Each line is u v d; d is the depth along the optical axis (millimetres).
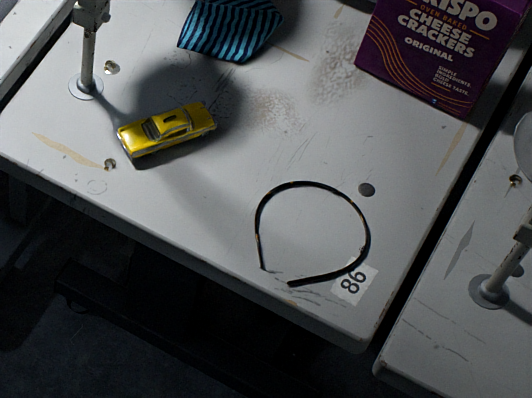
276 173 1517
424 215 1485
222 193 1502
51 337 2234
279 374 2060
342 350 2220
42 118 1562
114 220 1499
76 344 2226
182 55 1615
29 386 2183
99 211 1503
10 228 2211
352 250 1459
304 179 1512
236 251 1459
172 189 1505
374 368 1396
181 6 1659
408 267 1449
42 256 2323
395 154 1531
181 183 1510
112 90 1585
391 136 1546
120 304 2130
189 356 2091
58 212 2374
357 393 2176
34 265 2313
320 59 1611
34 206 2188
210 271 1464
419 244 1464
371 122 1557
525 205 1480
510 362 1373
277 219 1482
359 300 1424
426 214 1485
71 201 1523
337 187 1506
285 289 1432
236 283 1452
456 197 2390
